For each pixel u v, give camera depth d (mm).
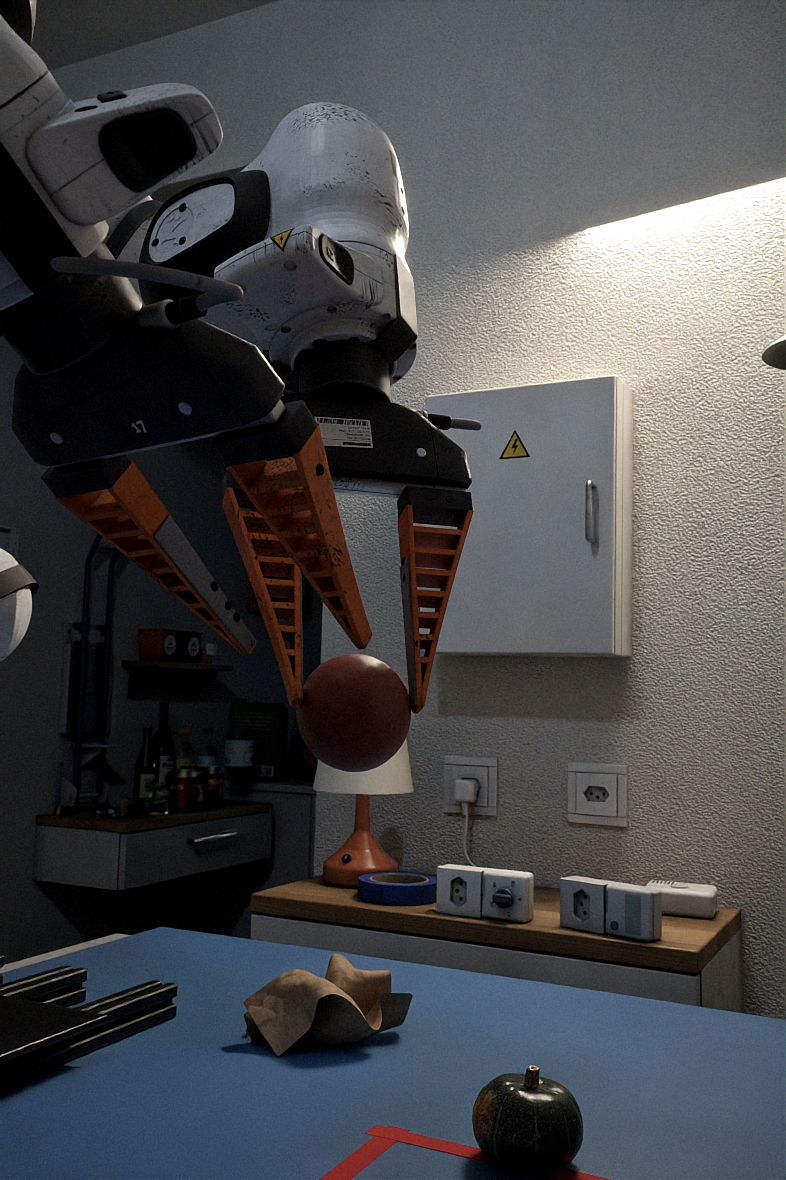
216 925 3483
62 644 2967
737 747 1518
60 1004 1040
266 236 654
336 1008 938
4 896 2773
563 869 1611
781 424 1536
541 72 1760
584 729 1618
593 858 1593
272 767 3510
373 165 658
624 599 1565
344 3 1948
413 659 562
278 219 655
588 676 1623
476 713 1698
